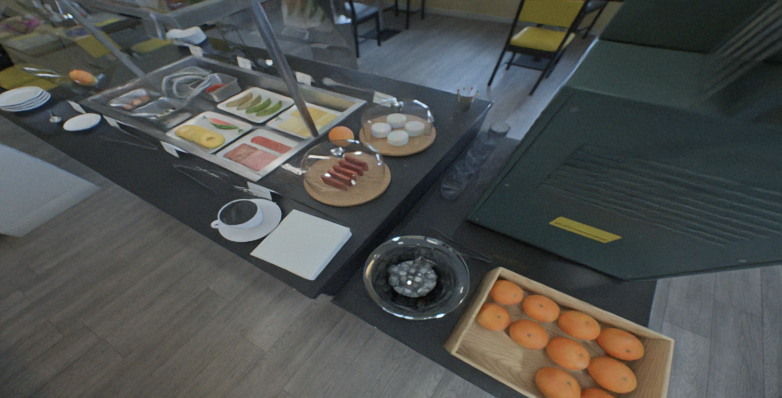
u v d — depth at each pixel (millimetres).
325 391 1112
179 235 1618
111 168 793
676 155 322
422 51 2949
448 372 1132
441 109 896
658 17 330
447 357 586
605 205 450
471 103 834
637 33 353
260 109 1053
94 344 1265
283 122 1007
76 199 1803
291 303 1339
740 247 398
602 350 568
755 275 1318
